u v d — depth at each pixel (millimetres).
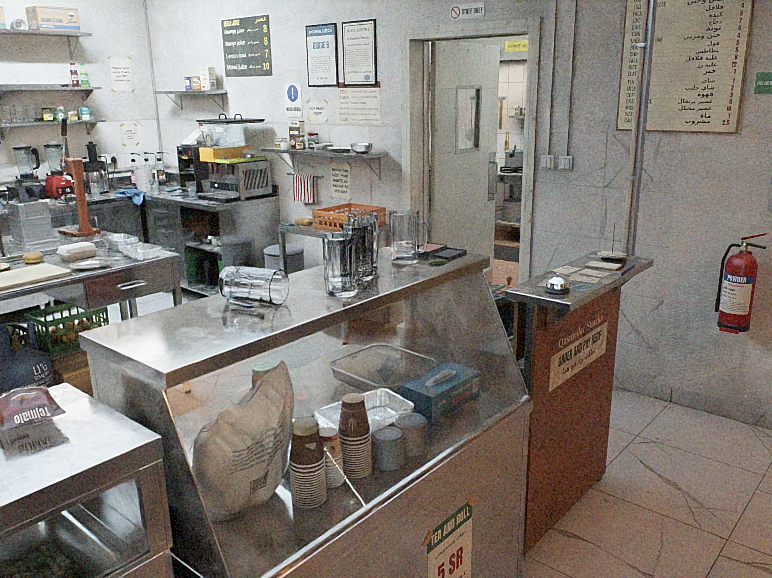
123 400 1401
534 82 3984
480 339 2155
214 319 1536
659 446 3431
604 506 2952
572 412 2706
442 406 1966
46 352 4188
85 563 1322
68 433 1220
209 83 5764
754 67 3247
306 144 5371
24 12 5576
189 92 5850
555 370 2508
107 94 6220
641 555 2642
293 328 1485
